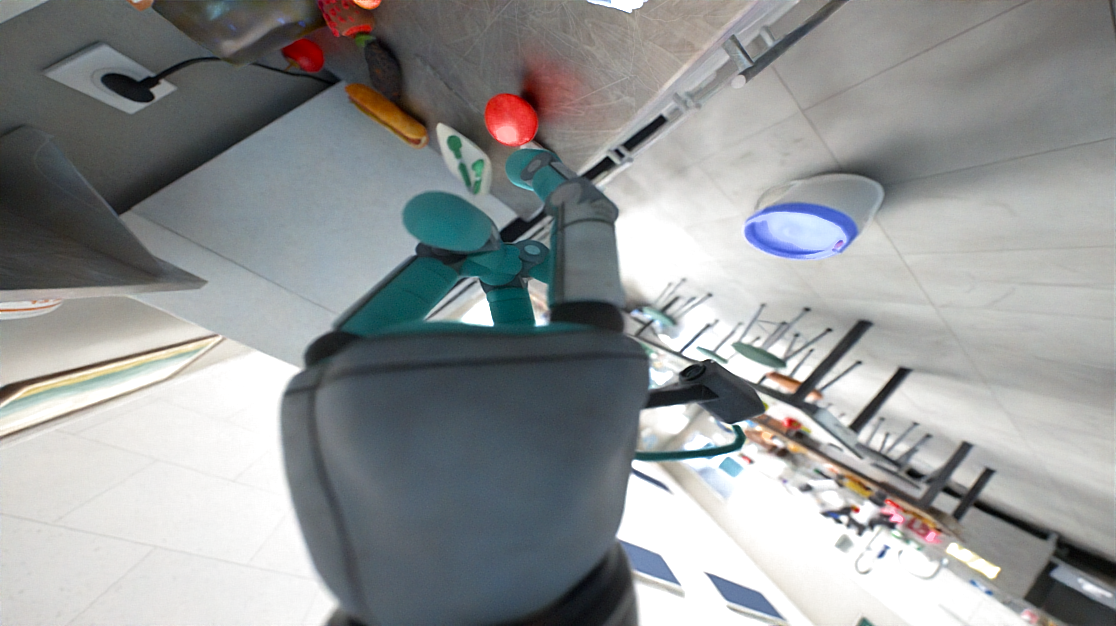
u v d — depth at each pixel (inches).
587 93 8.52
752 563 154.01
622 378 1.98
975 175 27.70
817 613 129.01
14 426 34.23
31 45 12.52
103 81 14.58
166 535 37.50
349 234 23.80
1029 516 101.17
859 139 30.59
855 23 23.58
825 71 27.31
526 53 8.51
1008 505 103.60
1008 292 35.83
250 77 19.41
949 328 46.46
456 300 56.04
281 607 37.74
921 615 113.36
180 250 20.85
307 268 23.25
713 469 204.95
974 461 86.79
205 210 20.96
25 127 14.34
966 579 113.23
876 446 136.48
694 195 53.58
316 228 23.08
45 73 13.29
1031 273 32.44
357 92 17.69
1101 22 17.78
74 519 34.27
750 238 42.17
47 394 33.23
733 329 96.97
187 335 44.63
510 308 4.50
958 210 31.11
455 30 9.39
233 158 21.04
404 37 11.42
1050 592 102.04
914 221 34.79
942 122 25.78
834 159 33.81
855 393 93.49
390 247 24.81
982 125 24.53
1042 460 64.89
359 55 15.30
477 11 8.19
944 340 49.46
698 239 66.16
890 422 98.35
